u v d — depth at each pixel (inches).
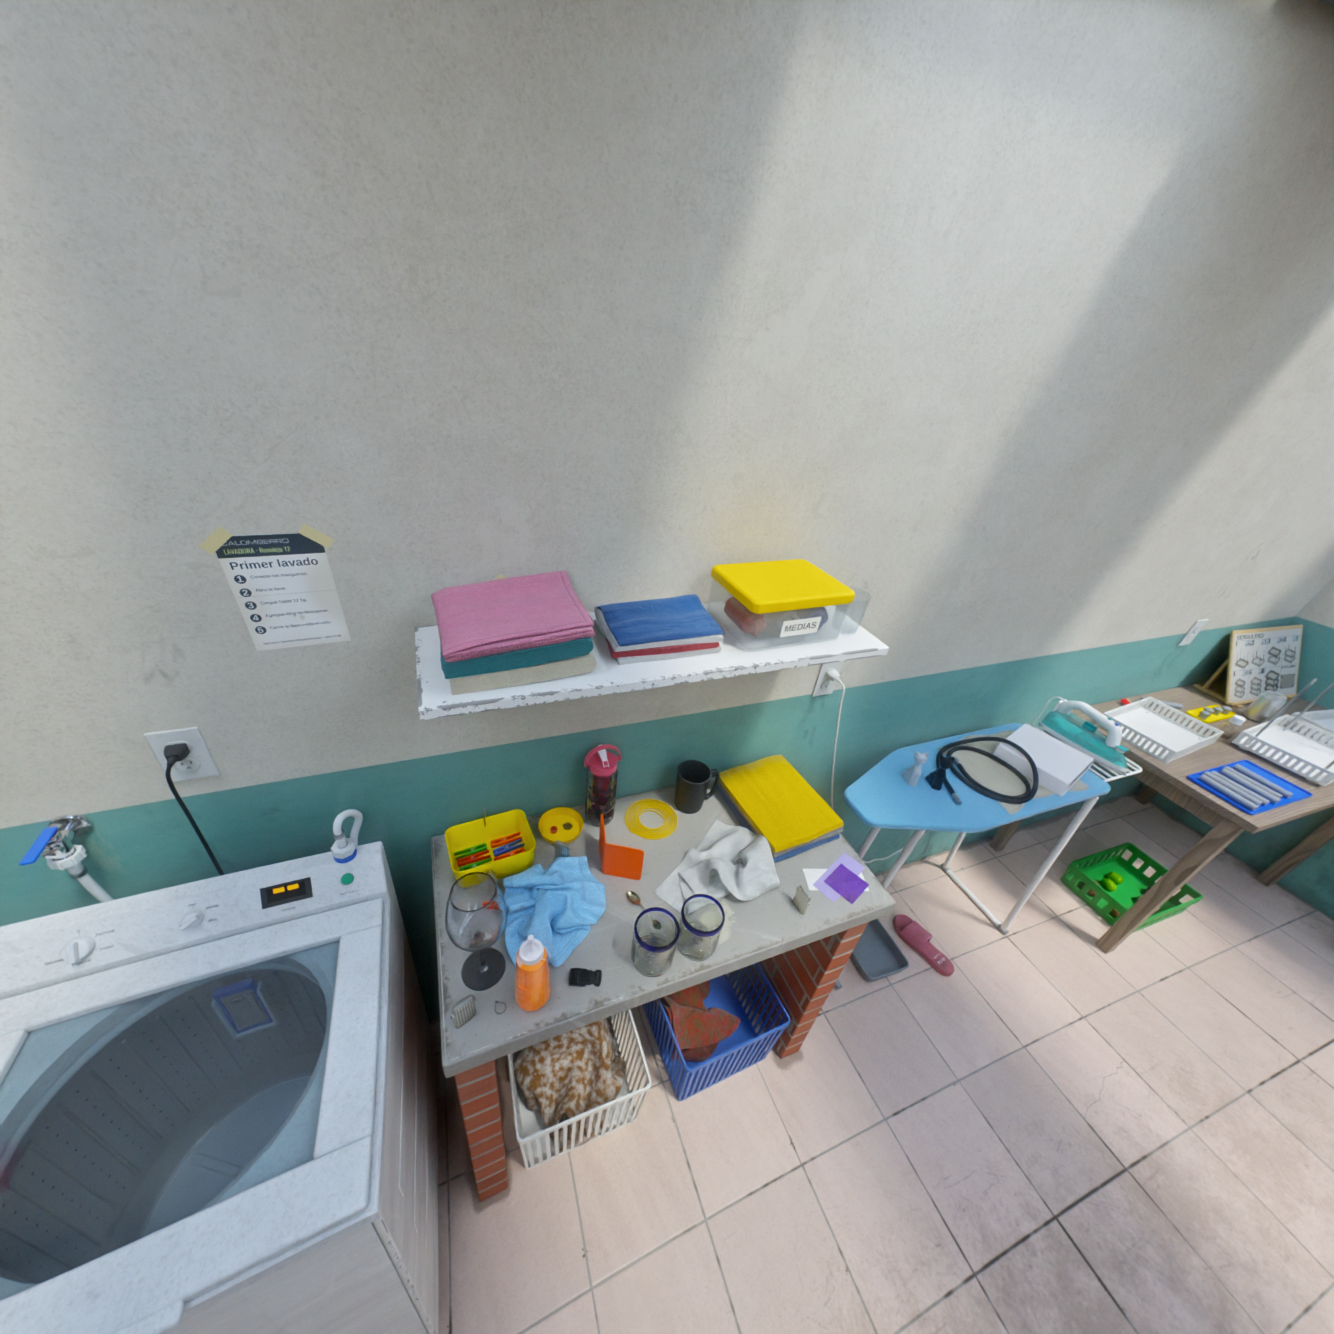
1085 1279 56.65
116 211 24.56
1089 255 43.12
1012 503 55.29
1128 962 85.32
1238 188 44.93
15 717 33.53
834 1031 71.72
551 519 38.66
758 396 39.29
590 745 52.10
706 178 31.23
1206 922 93.42
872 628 57.91
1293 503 74.92
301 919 40.97
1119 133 38.94
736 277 34.51
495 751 48.25
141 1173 42.86
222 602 33.88
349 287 28.19
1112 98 37.53
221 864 44.25
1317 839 95.43
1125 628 78.04
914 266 38.38
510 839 50.87
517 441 35.01
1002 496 54.20
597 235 30.74
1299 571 86.96
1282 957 89.87
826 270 36.31
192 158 24.49
